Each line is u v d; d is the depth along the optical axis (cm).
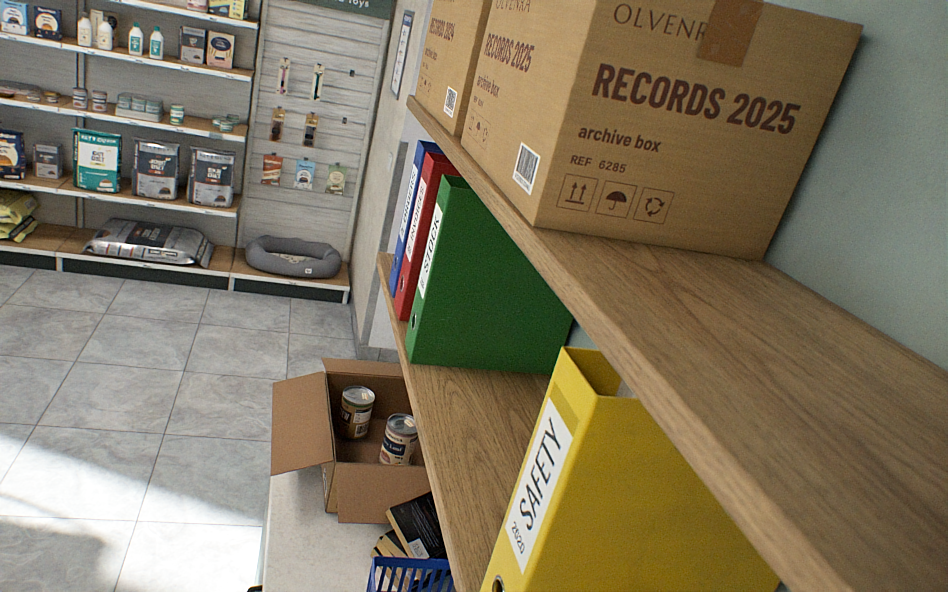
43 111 391.7
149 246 392.0
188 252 397.1
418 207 121.5
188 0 361.2
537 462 58.0
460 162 93.8
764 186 67.5
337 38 398.2
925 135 56.6
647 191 66.2
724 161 65.8
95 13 359.4
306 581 116.2
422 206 118.4
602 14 58.5
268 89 404.8
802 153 66.4
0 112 388.6
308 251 440.6
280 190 432.1
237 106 406.4
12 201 386.2
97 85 390.0
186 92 398.7
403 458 146.1
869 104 62.4
